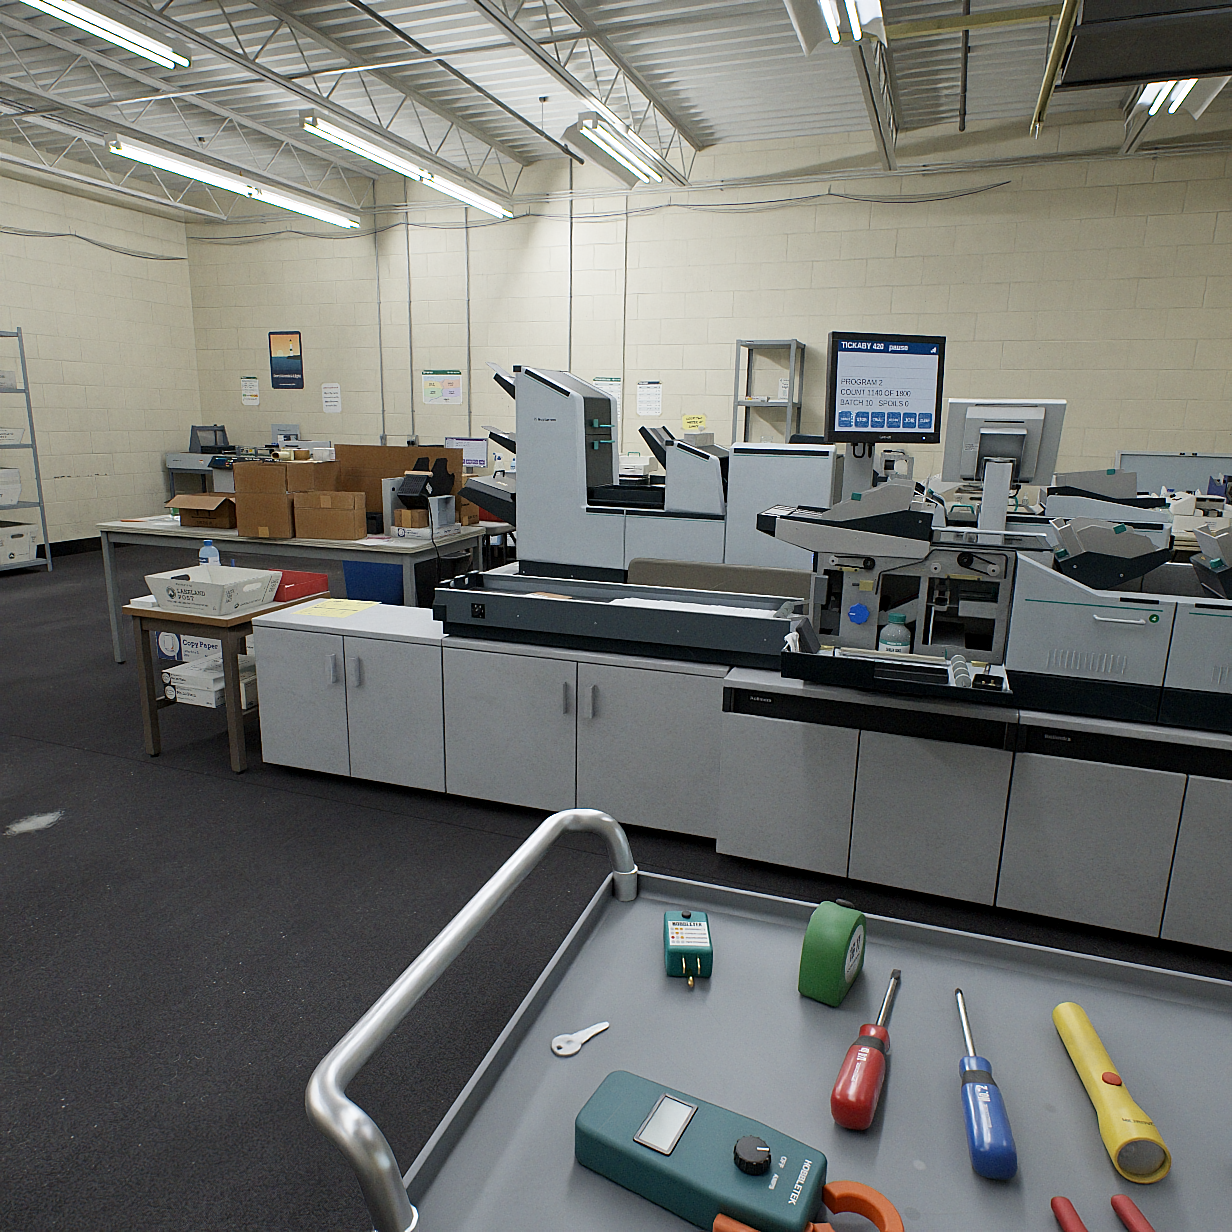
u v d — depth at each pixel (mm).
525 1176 554
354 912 2360
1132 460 6236
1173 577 2416
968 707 2267
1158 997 739
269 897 2425
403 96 5988
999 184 6204
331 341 8420
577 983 743
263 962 2140
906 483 2567
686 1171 525
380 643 2936
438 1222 522
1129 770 2155
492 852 2697
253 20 4794
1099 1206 541
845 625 2432
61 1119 1658
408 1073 1790
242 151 7239
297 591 3405
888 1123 601
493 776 2901
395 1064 1814
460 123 6367
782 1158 535
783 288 6861
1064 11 2767
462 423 8100
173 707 3946
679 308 7179
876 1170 564
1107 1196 548
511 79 5571
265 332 8668
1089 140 5966
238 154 7421
